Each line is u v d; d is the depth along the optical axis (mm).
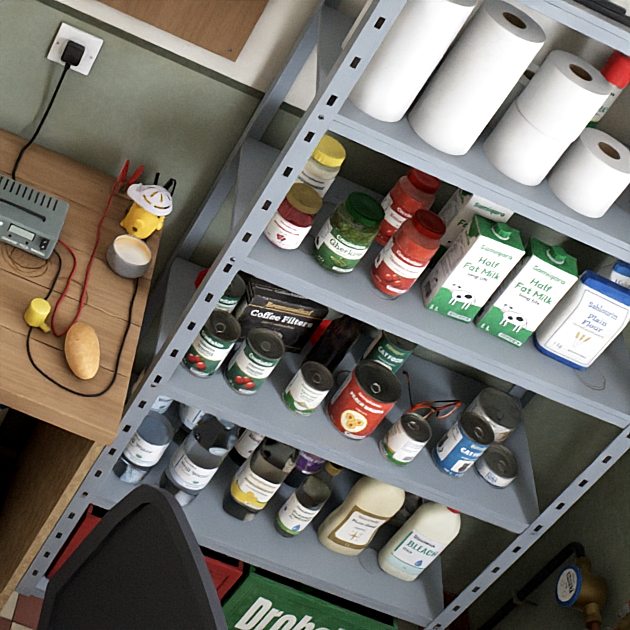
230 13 2062
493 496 2168
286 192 1818
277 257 1929
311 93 2142
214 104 2179
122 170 2178
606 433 2481
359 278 1977
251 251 1913
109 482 2274
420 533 2298
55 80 2194
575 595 2245
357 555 2379
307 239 2006
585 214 1810
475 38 1709
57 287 1972
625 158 1812
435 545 2303
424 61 1725
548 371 1984
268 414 2103
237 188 2044
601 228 1800
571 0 1622
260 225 1857
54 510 1919
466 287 1954
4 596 2061
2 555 2245
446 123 1761
